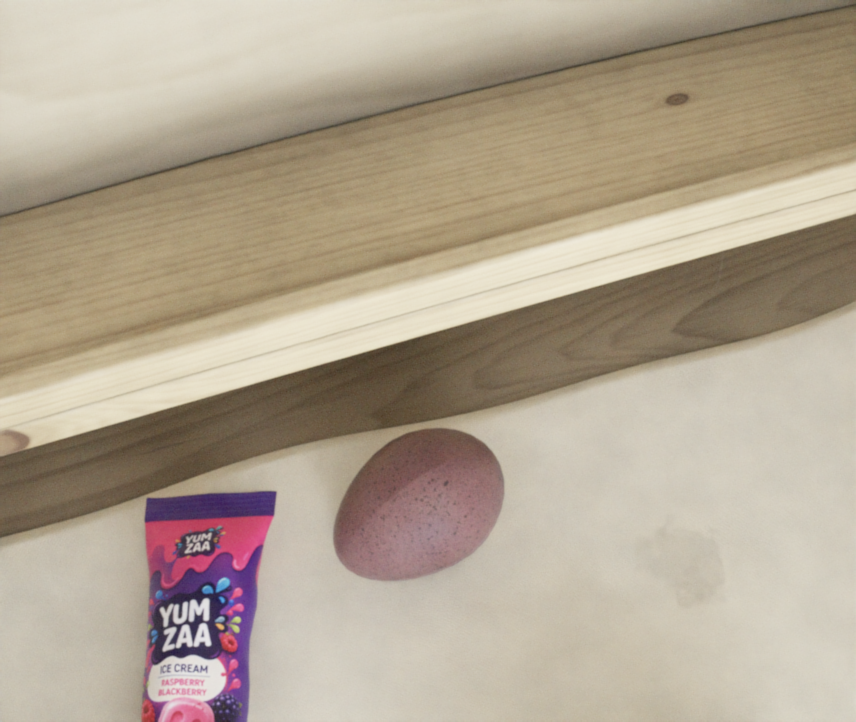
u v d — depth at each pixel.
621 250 0.543
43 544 0.656
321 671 0.626
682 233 0.547
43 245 0.549
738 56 0.600
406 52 0.558
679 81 0.592
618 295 0.727
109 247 0.548
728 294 0.728
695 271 0.735
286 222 0.554
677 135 0.576
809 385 0.700
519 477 0.674
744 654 0.629
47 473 0.676
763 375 0.702
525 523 0.663
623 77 0.592
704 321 0.719
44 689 0.620
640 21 0.586
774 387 0.699
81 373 0.498
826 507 0.666
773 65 0.597
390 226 0.553
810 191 0.552
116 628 0.636
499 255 0.524
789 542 0.657
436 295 0.527
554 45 0.582
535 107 0.583
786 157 0.571
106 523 0.662
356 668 0.627
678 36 0.602
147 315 0.532
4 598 0.642
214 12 0.507
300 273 0.541
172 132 0.552
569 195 0.560
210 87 0.538
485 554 0.655
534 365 0.706
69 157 0.544
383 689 0.622
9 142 0.525
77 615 0.638
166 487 0.671
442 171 0.566
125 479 0.674
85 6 0.483
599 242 0.533
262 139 0.573
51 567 0.650
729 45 0.603
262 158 0.570
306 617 0.639
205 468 0.677
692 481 0.673
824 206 0.565
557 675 0.625
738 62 0.598
